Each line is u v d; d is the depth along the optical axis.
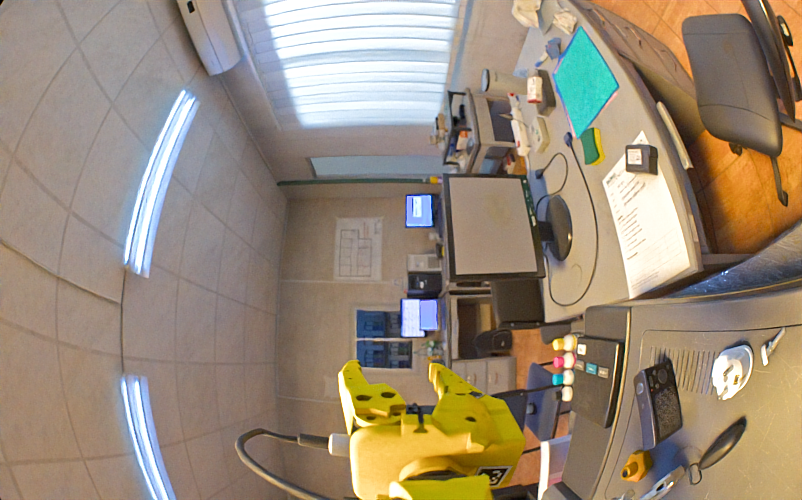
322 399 3.538
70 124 0.461
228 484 1.755
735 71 0.198
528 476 2.297
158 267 1.506
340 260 4.055
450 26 1.676
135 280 1.249
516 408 1.338
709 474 0.078
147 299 1.363
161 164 1.383
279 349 3.689
